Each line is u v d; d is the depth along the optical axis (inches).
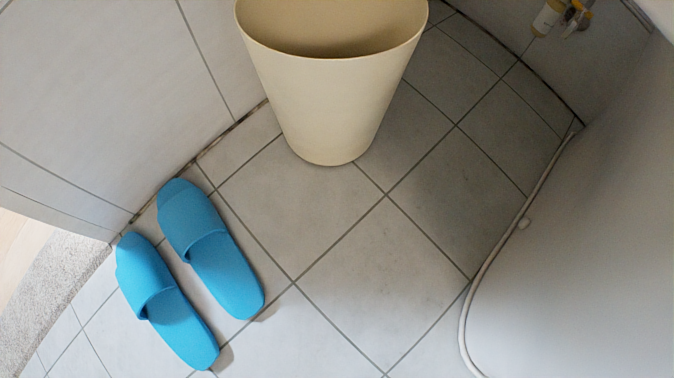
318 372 15.39
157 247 16.97
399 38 13.43
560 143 20.89
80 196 12.03
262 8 12.00
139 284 13.97
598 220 6.82
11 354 12.27
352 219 18.18
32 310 14.08
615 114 11.31
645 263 3.54
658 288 2.91
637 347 2.85
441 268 17.51
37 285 14.80
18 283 14.70
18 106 6.15
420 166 19.43
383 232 18.03
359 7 13.93
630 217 4.76
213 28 12.15
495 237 18.23
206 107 16.19
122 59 9.38
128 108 11.50
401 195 18.78
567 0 13.92
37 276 15.02
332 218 18.14
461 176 19.38
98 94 9.48
